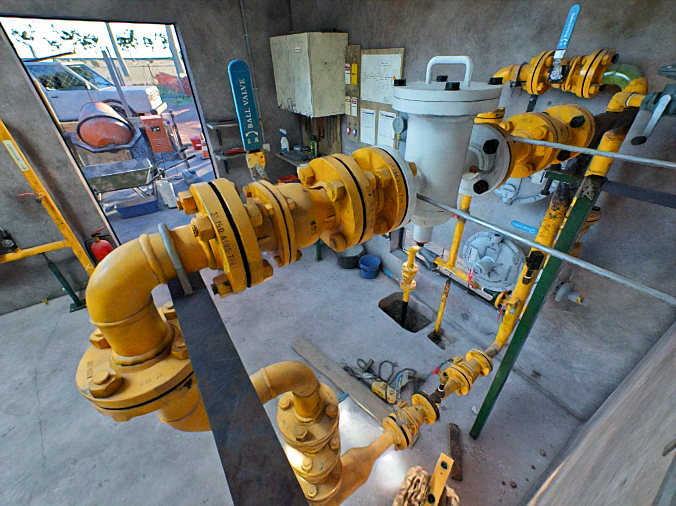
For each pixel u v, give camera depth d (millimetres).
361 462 1077
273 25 2777
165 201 4400
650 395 578
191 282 379
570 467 905
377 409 1810
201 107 2739
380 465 1590
